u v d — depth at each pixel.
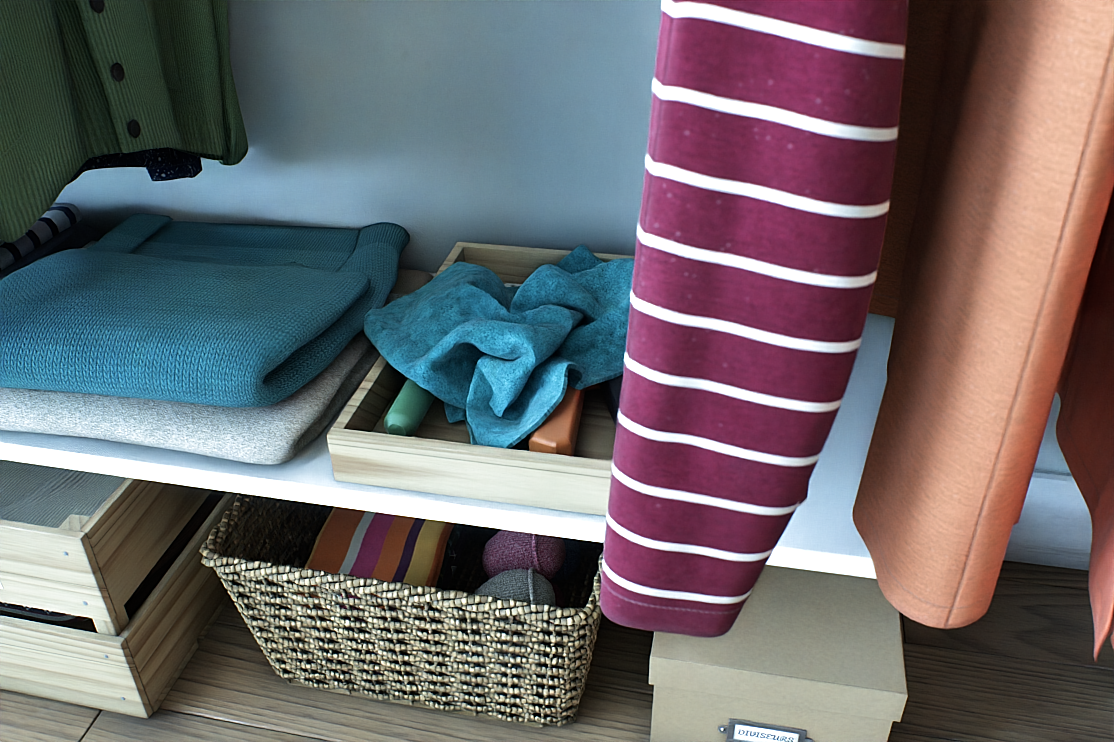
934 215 0.476
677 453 0.446
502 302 0.883
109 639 0.867
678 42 0.355
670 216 0.388
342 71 0.958
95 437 0.781
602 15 0.877
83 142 0.718
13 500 0.993
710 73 0.358
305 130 1.001
